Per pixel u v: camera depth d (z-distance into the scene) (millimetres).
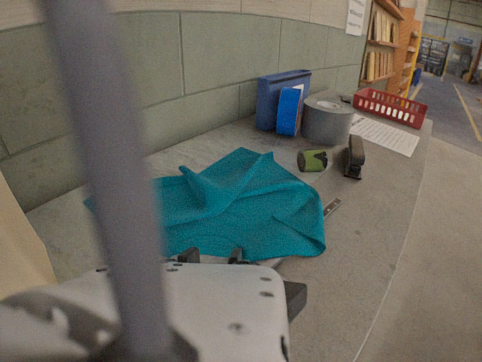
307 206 406
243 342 51
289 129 603
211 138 638
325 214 394
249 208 407
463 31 11581
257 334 56
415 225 1591
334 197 439
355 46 1287
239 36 619
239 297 77
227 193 403
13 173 341
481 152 2793
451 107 5055
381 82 2178
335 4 928
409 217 389
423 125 825
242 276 102
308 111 615
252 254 312
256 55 701
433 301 1071
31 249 226
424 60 12030
